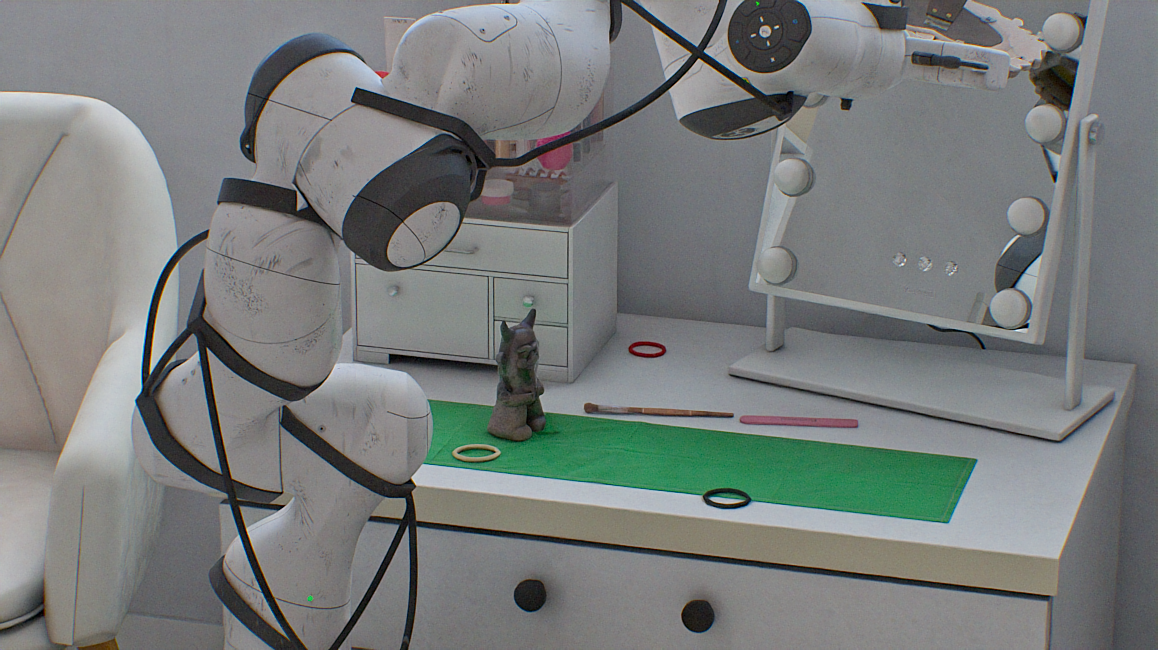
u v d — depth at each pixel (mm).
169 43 3767
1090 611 3404
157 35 3768
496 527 3202
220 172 3801
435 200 2612
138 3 3762
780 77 2820
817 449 3300
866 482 3218
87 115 3493
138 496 3235
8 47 3826
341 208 2626
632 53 3616
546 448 3299
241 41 3741
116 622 3203
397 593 3263
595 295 3528
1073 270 3320
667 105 3624
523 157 2681
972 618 3101
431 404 3413
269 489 2889
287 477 2871
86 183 3478
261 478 2871
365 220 2609
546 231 3427
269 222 2658
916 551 3088
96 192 3467
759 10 2816
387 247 2618
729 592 3162
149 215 3422
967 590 3096
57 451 3529
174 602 4002
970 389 3425
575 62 2709
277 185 2674
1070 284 3562
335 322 2755
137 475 3213
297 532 2890
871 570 3106
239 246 2657
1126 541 3637
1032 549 3070
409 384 2887
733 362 3536
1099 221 3530
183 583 3990
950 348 3580
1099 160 3509
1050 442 3323
